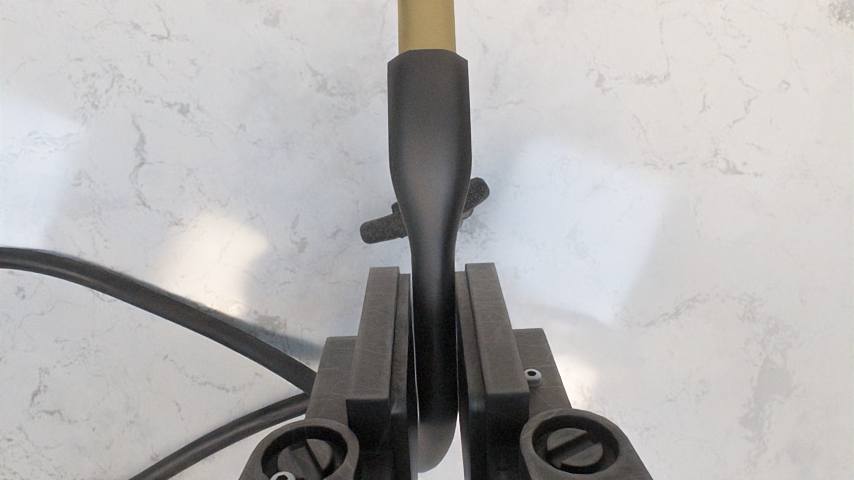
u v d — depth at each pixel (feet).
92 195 0.699
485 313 0.290
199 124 0.697
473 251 0.704
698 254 0.706
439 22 0.338
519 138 0.699
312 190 0.701
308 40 0.694
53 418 0.710
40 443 0.711
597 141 0.700
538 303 0.707
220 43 0.693
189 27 0.692
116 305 0.705
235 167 0.699
